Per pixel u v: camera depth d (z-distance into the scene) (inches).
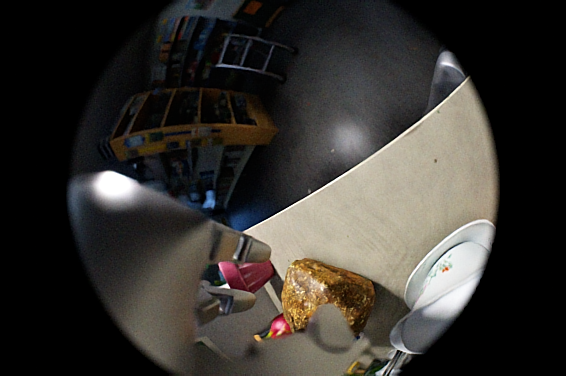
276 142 56.41
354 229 4.68
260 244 4.00
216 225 2.54
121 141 13.94
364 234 4.32
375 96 21.46
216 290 2.77
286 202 58.22
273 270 11.28
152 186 61.62
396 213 3.22
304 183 47.84
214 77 76.19
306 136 42.90
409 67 9.53
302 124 43.06
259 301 14.29
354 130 29.35
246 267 9.81
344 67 24.24
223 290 2.98
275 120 54.16
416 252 2.43
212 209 175.39
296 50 32.12
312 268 5.50
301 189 49.58
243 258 3.47
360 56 18.64
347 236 4.98
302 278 5.07
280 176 58.38
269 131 52.34
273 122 55.52
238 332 9.62
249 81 67.37
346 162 33.51
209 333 7.39
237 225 133.33
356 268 4.63
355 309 2.76
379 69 16.80
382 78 17.57
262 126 48.42
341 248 5.27
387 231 3.52
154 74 30.51
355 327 2.39
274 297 13.84
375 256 3.90
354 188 4.50
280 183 59.27
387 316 2.67
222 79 82.53
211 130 36.99
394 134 20.96
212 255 2.26
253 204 87.10
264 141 57.73
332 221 5.54
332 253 5.72
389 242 3.43
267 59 33.73
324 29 20.38
